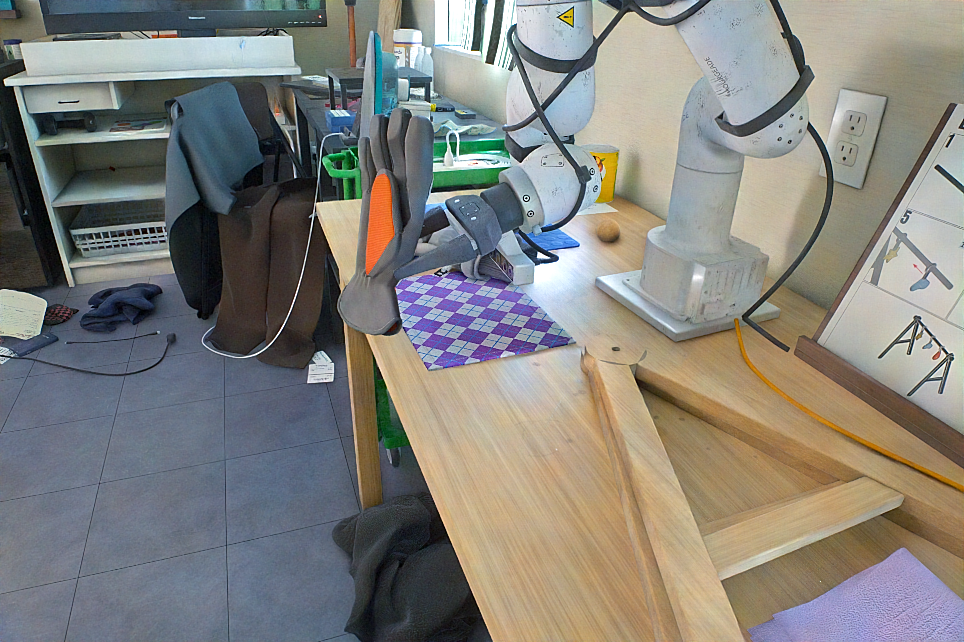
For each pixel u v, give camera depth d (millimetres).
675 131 1118
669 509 452
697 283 741
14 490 1492
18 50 2414
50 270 2510
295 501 1504
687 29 555
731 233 1021
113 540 1371
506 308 807
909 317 632
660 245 784
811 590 432
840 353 690
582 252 997
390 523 1299
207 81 2817
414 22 2598
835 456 508
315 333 2239
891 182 743
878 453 568
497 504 502
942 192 626
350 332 1254
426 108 1367
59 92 2227
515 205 695
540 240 1032
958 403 575
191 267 2164
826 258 850
